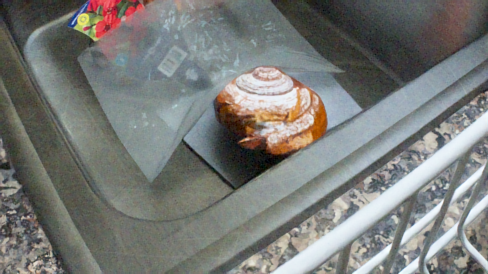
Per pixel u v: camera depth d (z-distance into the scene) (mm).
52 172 307
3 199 298
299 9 665
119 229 284
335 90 563
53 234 280
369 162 309
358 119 331
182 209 489
